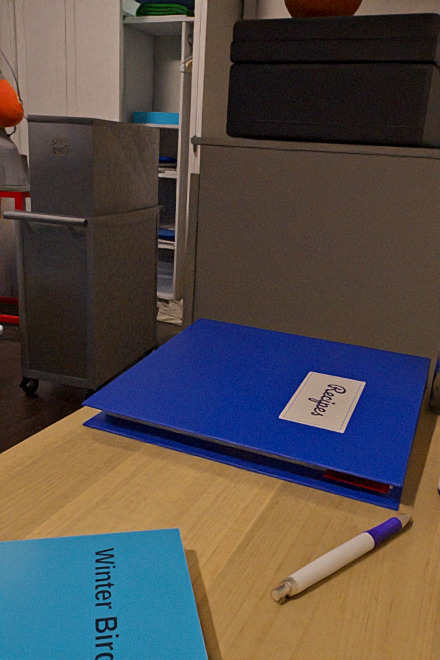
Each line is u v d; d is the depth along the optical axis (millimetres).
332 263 841
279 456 499
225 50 2721
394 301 816
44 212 2122
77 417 566
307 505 446
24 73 3396
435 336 804
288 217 852
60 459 489
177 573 335
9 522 404
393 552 398
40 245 2156
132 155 2303
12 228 3672
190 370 615
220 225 902
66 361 2266
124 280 2395
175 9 3305
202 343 685
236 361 640
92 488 450
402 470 455
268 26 806
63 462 484
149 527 408
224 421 518
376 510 445
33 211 2134
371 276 821
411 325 815
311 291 865
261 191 859
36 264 2184
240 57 833
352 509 444
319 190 822
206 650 310
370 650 317
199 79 2617
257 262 891
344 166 800
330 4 813
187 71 3356
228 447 521
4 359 2741
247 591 354
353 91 780
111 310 2317
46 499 432
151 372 608
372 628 332
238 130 861
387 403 558
